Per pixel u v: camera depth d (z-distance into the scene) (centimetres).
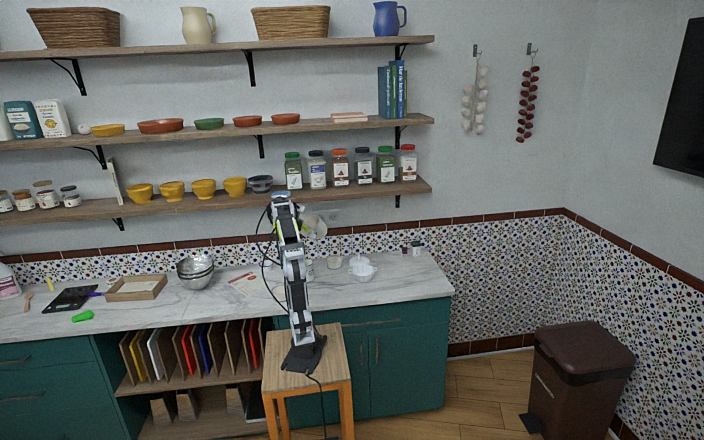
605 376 175.4
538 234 233.1
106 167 185.9
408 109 196.1
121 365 188.5
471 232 226.2
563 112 207.8
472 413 217.7
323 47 174.1
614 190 188.9
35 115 164.9
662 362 168.2
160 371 188.4
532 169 217.6
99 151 182.8
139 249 202.1
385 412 207.4
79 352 169.3
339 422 215.1
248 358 186.5
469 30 186.2
